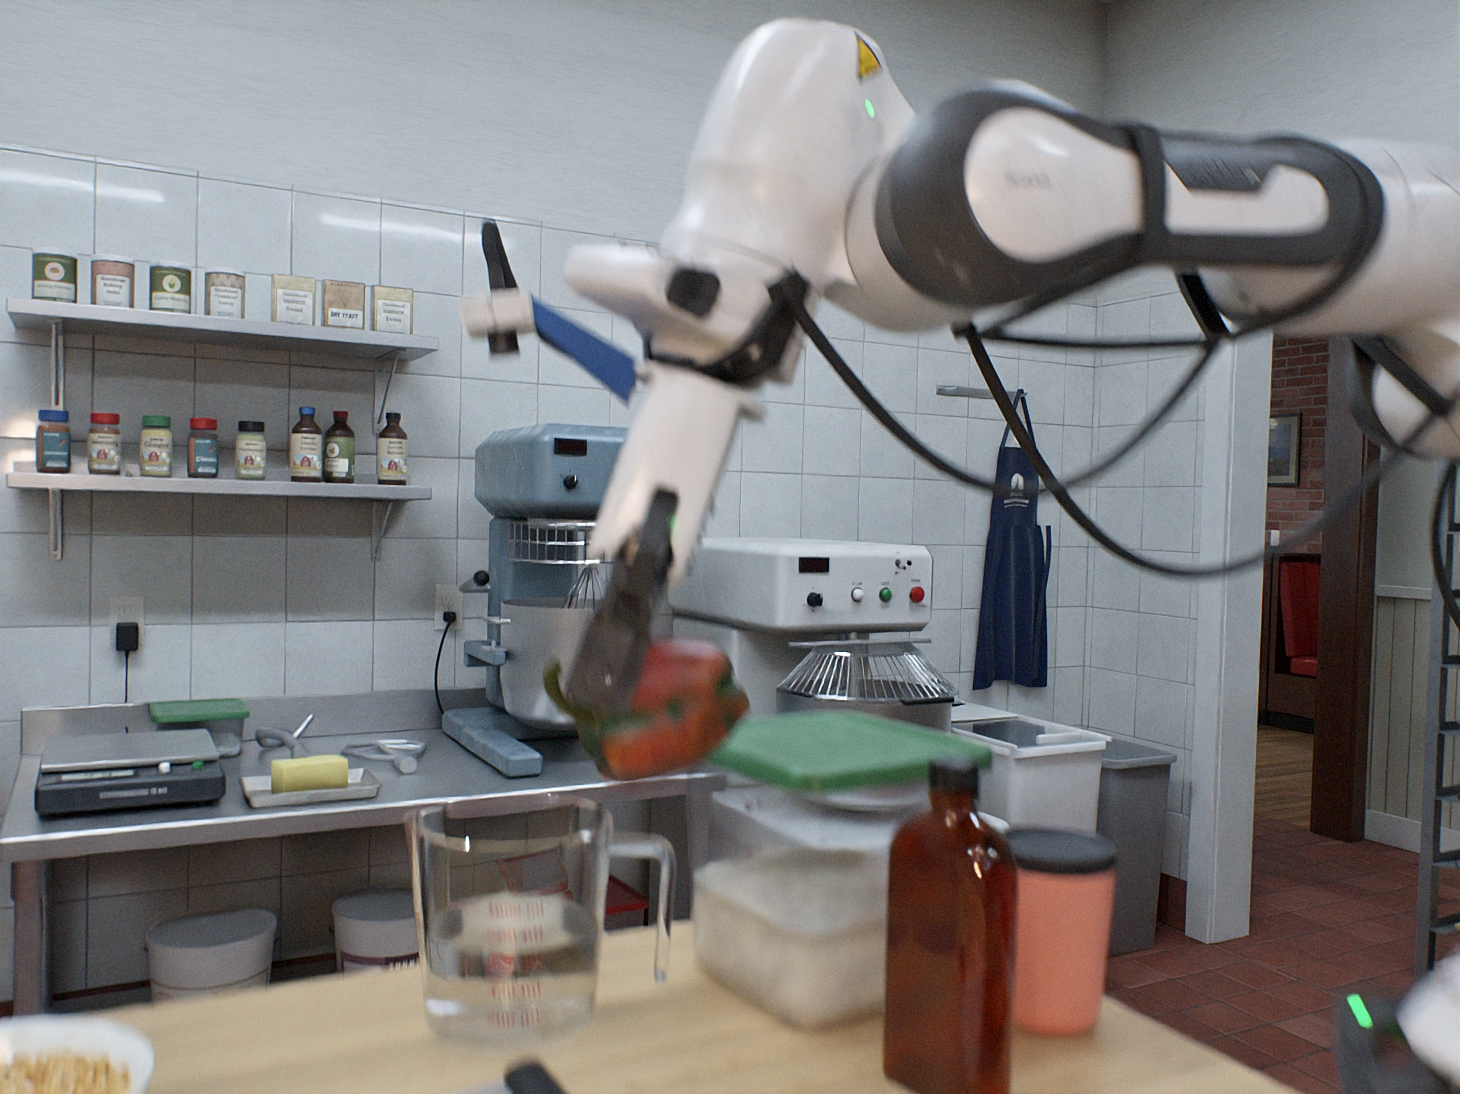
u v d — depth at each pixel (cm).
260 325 251.9
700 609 301.8
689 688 59.2
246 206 273.6
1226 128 355.3
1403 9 307.3
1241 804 360.4
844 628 278.7
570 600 272.6
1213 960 343.3
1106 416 396.5
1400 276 65.1
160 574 268.0
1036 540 388.7
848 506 356.1
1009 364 383.7
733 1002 87.7
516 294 59.2
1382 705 478.2
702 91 327.7
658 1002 87.3
